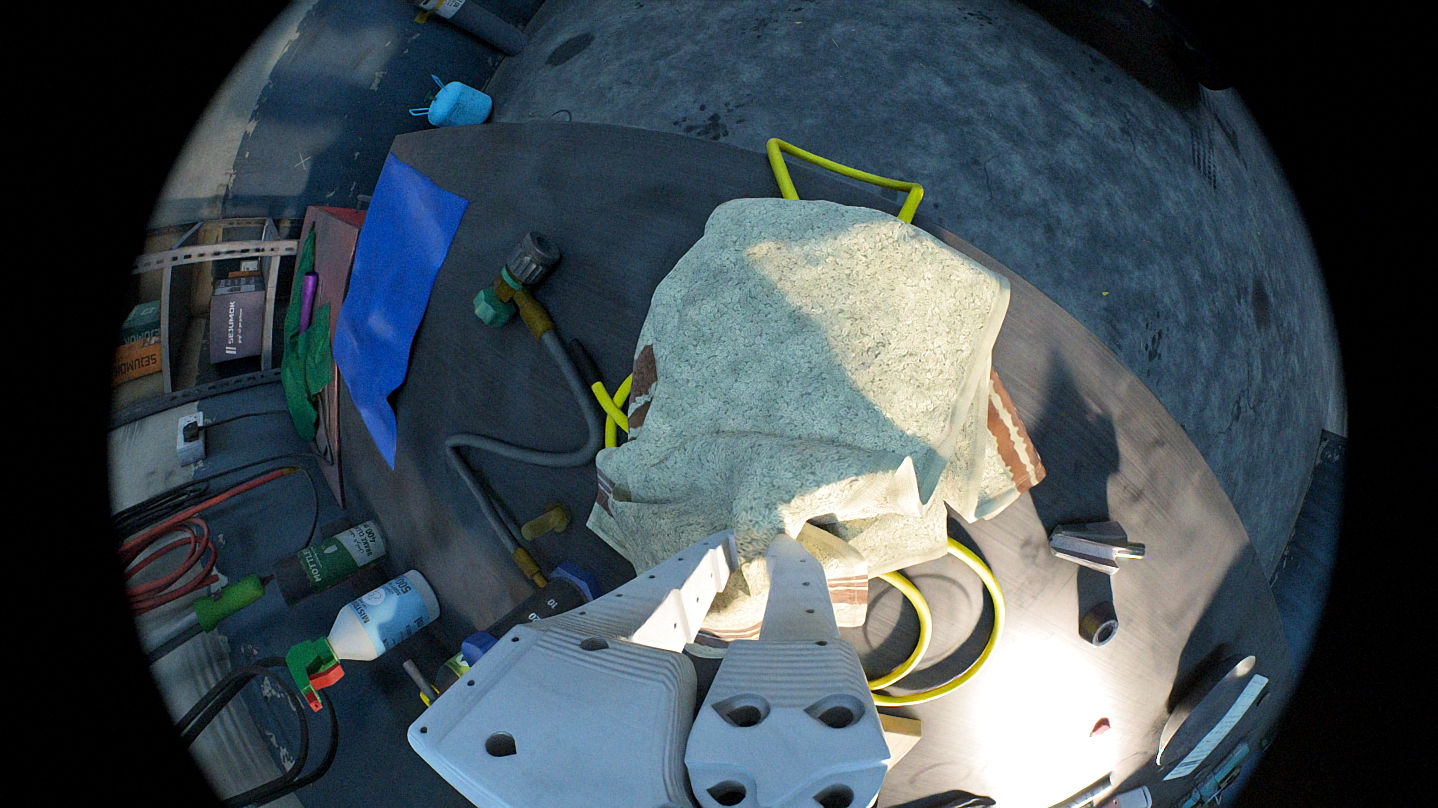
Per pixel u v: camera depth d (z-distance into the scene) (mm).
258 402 454
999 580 175
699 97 939
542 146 200
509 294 207
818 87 830
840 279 128
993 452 158
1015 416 152
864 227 122
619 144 185
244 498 296
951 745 204
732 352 153
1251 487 480
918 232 120
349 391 357
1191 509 118
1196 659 113
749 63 860
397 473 335
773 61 837
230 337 354
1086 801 153
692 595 88
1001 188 754
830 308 131
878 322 128
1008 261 807
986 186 769
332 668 197
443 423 282
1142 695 140
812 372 138
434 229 245
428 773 239
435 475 303
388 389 284
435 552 337
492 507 253
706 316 151
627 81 982
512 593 299
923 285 124
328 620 305
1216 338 515
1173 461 122
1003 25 510
